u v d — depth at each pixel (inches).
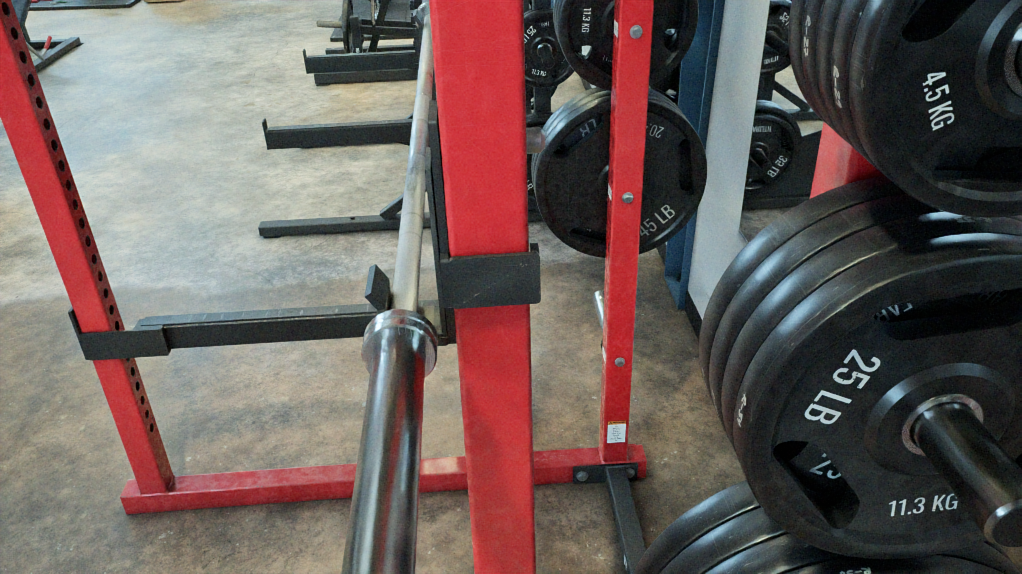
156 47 283.63
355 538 22.00
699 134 114.32
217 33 298.45
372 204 170.30
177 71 258.11
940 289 24.50
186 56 272.86
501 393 33.76
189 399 116.59
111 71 259.80
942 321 26.20
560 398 113.93
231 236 159.75
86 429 111.84
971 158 23.97
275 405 114.74
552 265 145.96
